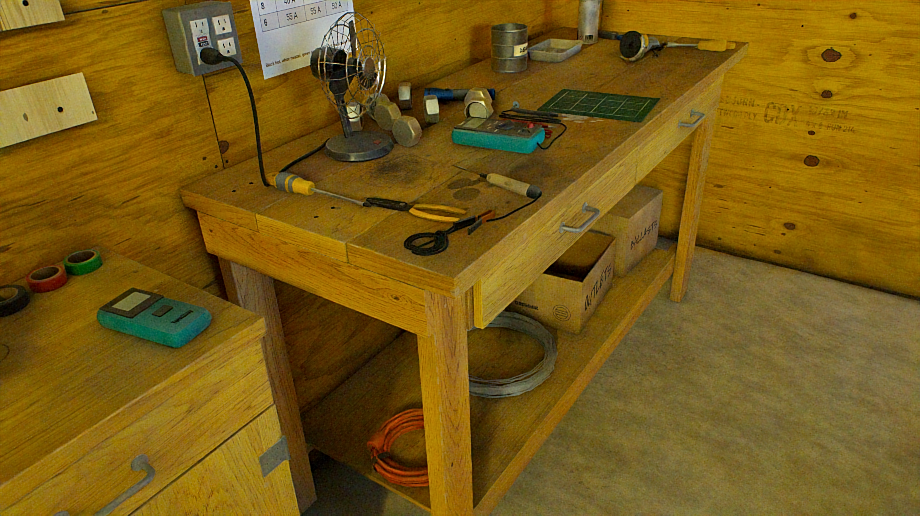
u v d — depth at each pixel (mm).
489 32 1986
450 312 1067
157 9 1136
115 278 1052
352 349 1830
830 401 1983
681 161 2679
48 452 738
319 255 1094
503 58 1837
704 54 1937
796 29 2259
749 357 2167
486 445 1609
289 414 1561
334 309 1722
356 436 1651
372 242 1039
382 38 1609
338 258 1068
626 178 1525
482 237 1040
